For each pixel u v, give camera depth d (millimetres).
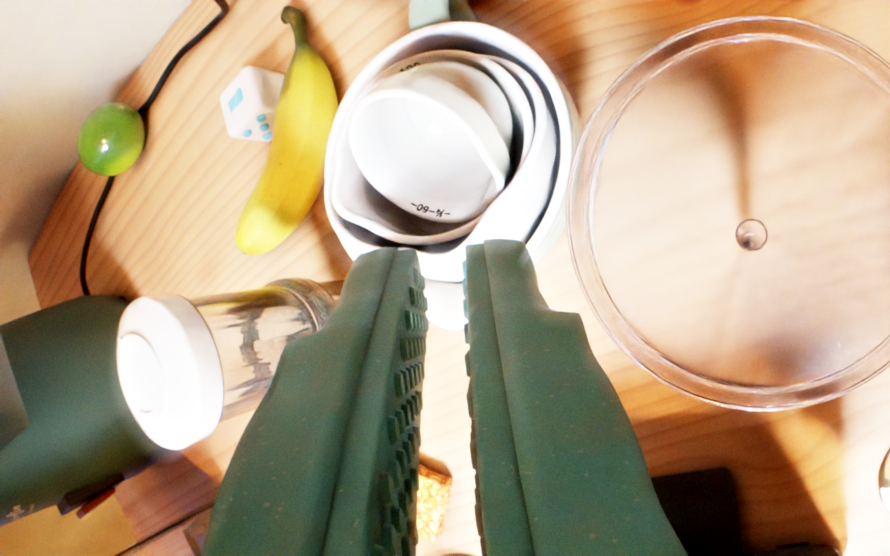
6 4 89
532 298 65
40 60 157
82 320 266
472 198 181
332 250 268
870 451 249
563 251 244
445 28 150
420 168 183
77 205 294
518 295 65
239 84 202
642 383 262
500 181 158
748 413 256
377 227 166
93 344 269
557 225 180
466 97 138
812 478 262
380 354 53
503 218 162
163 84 237
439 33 152
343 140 158
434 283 206
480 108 142
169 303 134
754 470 267
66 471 262
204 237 281
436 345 278
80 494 285
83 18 156
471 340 56
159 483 388
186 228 281
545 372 51
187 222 279
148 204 280
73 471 268
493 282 68
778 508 272
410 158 179
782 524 275
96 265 313
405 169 179
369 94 133
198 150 256
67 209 298
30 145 218
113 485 314
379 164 170
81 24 160
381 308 62
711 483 270
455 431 297
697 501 274
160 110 248
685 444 270
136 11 187
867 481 256
